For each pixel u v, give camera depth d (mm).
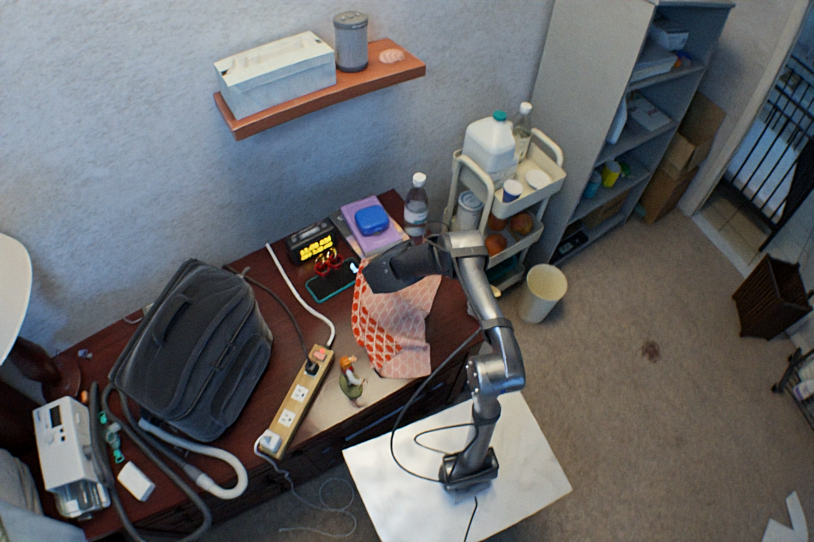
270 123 857
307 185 1299
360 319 1111
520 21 1223
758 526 1306
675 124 1643
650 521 1410
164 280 1229
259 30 839
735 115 1754
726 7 1132
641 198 2256
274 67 797
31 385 1134
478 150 1326
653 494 1477
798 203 1820
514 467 970
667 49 1349
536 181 1475
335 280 1172
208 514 844
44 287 945
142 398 738
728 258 2183
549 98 1449
